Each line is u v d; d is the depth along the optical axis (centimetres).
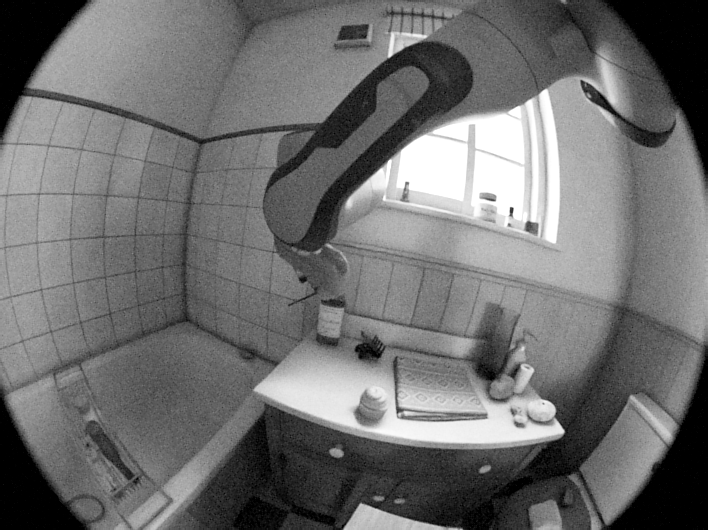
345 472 35.8
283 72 64.7
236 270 78.0
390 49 55.5
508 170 64.5
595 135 34.9
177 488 17.6
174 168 67.4
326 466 36.8
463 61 8.4
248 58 67.5
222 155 74.4
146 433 45.2
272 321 76.5
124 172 43.9
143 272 62.9
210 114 75.2
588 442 28.0
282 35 61.9
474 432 28.7
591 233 43.9
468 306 59.2
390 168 71.4
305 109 64.9
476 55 8.3
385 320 65.9
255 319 78.5
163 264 73.5
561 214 47.8
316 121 64.6
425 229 61.2
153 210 62.9
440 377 47.2
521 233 52.0
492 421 30.8
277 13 57.7
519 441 23.5
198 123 70.9
